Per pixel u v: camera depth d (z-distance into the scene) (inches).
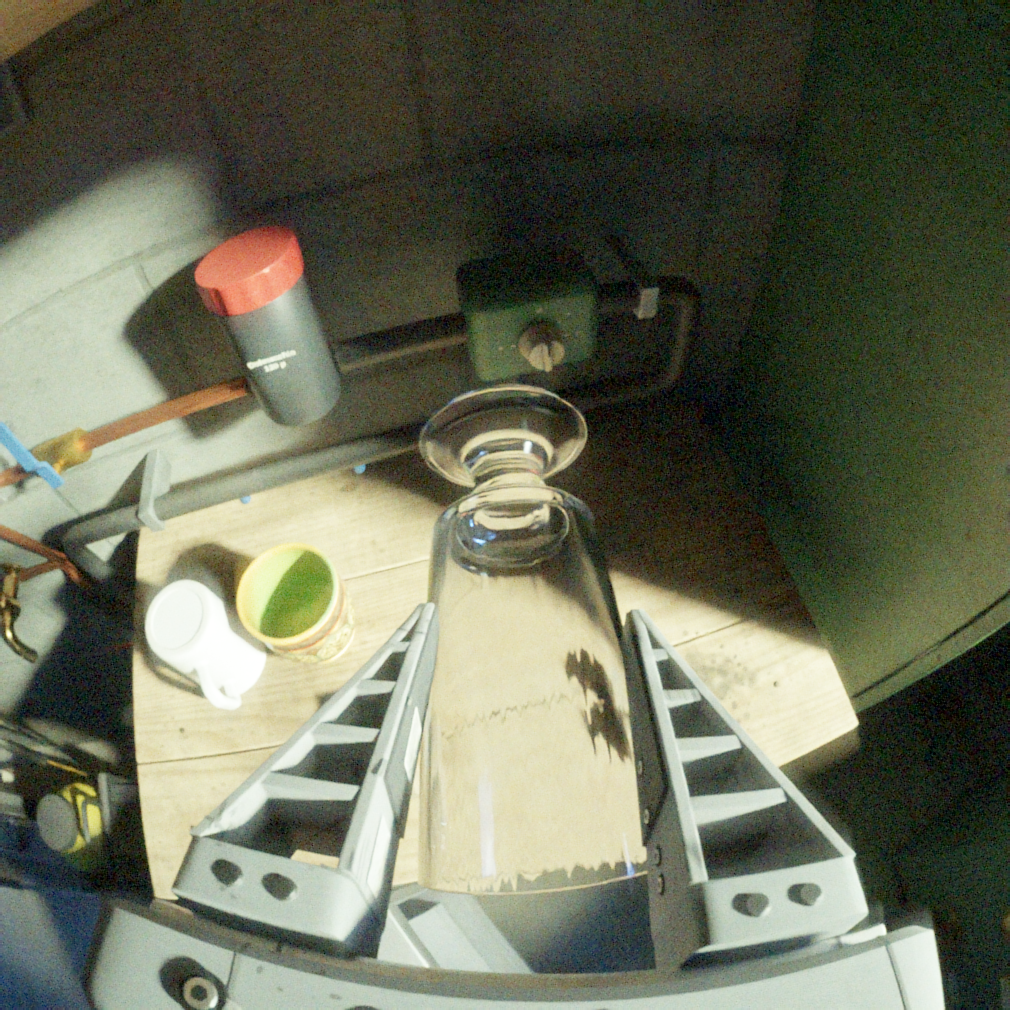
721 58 12.90
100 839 33.03
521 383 21.68
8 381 14.77
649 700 4.57
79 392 16.70
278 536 21.92
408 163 14.42
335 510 22.46
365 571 20.91
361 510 22.39
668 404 24.62
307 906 2.62
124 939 1.98
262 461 22.99
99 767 47.72
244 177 13.11
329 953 2.65
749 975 2.07
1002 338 10.35
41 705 38.25
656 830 3.82
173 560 21.52
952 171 9.76
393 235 16.37
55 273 12.72
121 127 10.18
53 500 20.32
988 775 39.54
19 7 2.81
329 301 17.72
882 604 18.46
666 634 18.92
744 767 3.91
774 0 10.92
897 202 12.41
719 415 28.86
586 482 22.55
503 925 40.35
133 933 2.04
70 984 30.89
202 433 20.60
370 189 14.80
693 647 18.59
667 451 23.19
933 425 14.11
